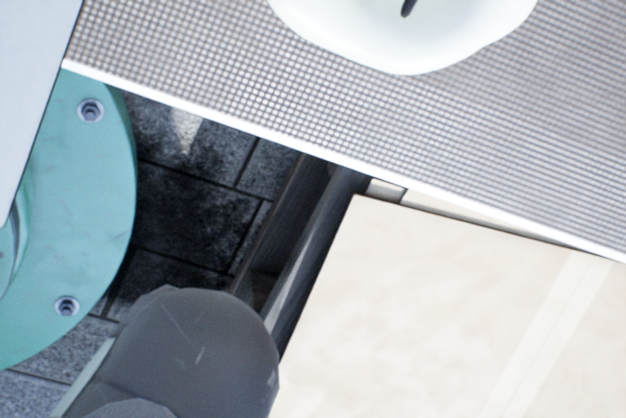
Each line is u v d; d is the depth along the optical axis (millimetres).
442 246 1095
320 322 1129
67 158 1131
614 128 315
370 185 1058
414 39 168
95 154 1132
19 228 1094
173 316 110
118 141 1127
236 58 291
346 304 1121
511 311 1149
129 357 107
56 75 155
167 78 292
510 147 315
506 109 308
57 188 1149
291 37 289
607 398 1232
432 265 1106
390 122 306
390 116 305
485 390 1205
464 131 310
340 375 1171
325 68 295
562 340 1178
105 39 284
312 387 1175
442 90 303
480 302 1138
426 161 314
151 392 105
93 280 1216
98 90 1094
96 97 1098
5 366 1266
